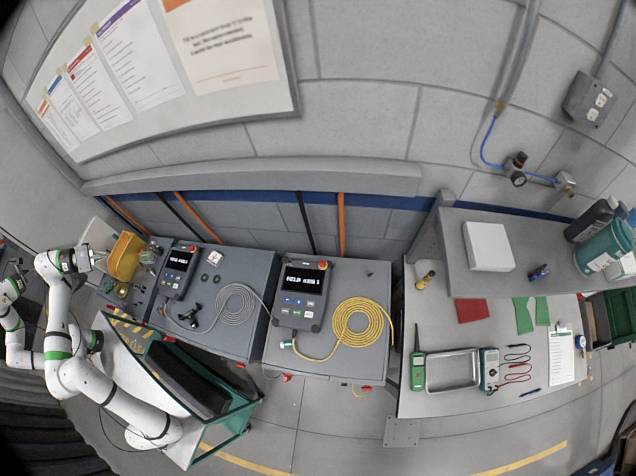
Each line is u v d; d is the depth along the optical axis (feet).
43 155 1.505
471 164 1.530
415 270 2.914
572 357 1.717
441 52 0.873
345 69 1.092
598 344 3.161
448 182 1.763
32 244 1.469
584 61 0.472
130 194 2.611
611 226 0.870
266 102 1.300
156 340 4.335
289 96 1.252
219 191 2.339
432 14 0.696
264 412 4.150
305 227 2.807
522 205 1.769
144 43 0.793
